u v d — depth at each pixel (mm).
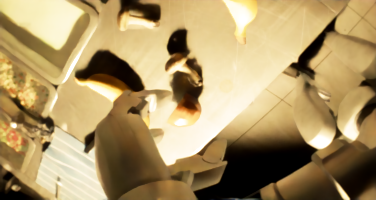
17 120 477
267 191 157
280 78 1271
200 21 370
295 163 1438
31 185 634
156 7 375
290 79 1261
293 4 331
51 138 498
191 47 389
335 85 1217
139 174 179
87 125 491
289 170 1464
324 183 135
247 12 322
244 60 379
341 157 135
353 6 1043
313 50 1179
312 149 1380
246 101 403
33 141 552
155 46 400
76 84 459
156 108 291
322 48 1164
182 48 392
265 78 383
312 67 1212
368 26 1061
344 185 123
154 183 168
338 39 680
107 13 394
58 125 510
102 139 205
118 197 179
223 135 1464
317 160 148
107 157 193
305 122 668
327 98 877
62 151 537
